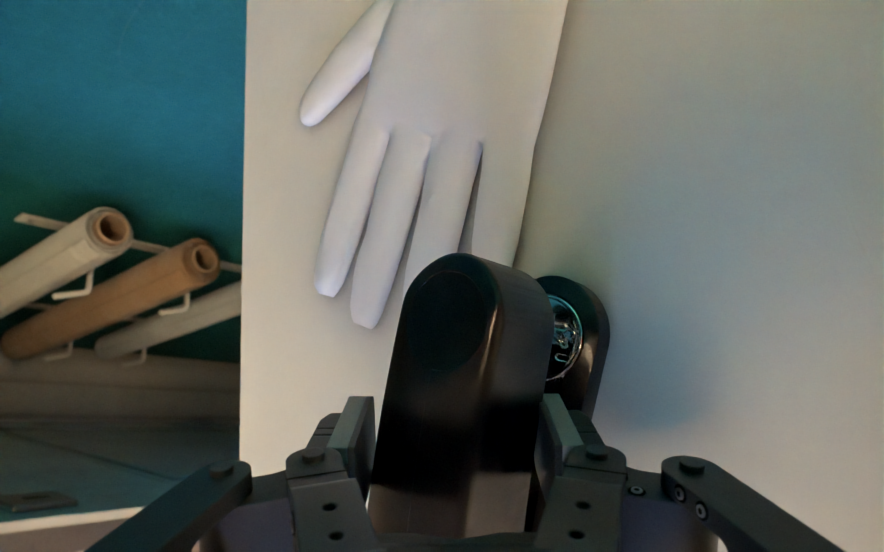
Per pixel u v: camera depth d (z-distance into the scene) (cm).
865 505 14.8
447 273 16.0
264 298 30.7
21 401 129.6
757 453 16.3
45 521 51.5
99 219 70.2
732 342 17.3
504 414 15.4
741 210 17.8
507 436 15.7
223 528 12.4
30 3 44.2
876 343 15.3
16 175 66.7
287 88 33.3
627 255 19.7
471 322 15.3
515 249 21.8
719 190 18.3
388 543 10.6
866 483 14.9
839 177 16.5
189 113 58.6
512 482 16.2
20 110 55.9
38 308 110.4
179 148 64.3
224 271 101.6
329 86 29.2
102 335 133.8
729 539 10.7
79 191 71.3
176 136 62.1
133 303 89.4
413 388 15.9
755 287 17.2
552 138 22.3
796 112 17.5
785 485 15.8
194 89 55.1
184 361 163.3
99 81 52.9
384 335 25.3
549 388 19.5
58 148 62.3
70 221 78.6
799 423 15.9
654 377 18.4
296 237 30.1
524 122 21.9
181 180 70.9
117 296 90.5
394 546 10.4
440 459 15.1
